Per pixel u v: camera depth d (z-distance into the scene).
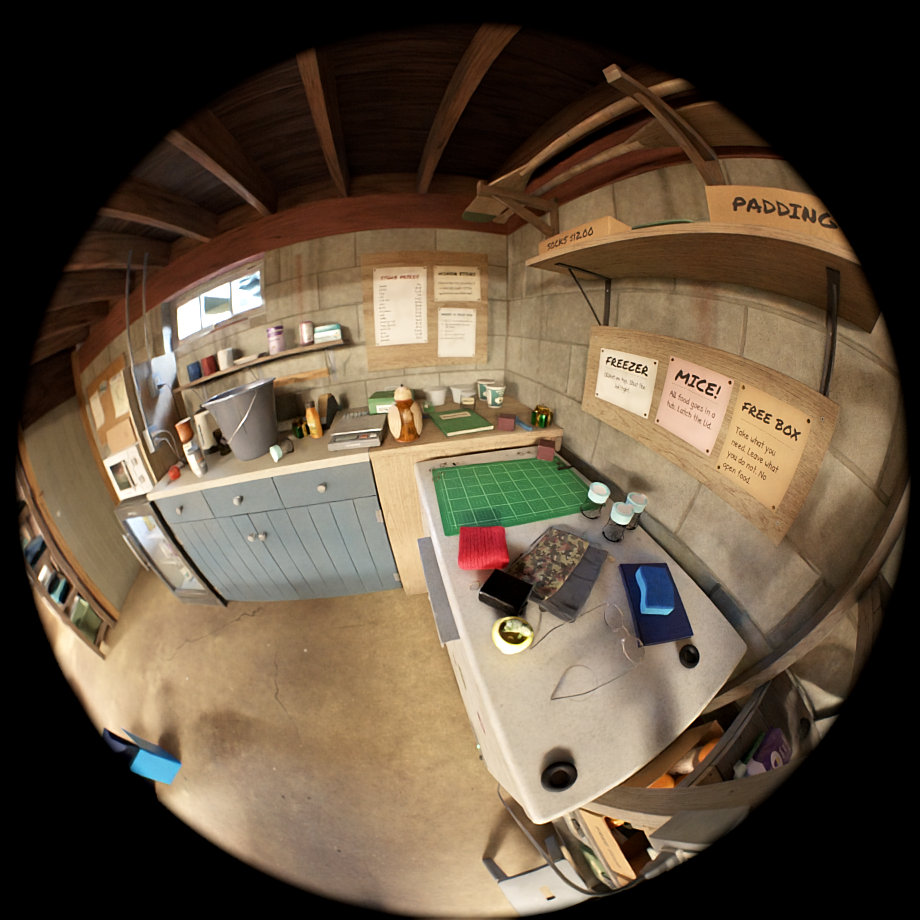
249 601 1.106
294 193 0.598
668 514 0.554
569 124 0.238
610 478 0.780
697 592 0.362
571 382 0.895
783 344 0.171
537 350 1.070
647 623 0.329
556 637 0.350
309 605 1.178
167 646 0.588
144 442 0.545
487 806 0.374
